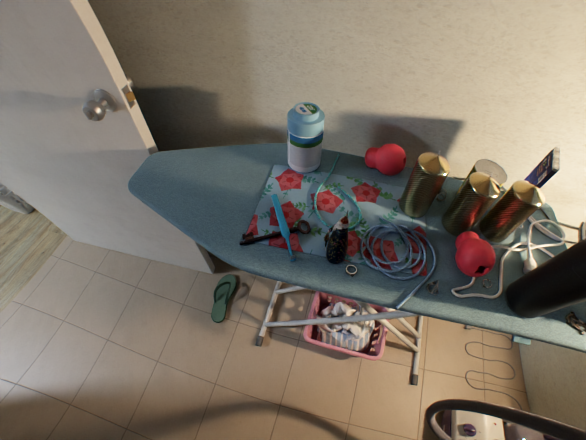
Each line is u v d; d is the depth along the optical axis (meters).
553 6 0.406
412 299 0.500
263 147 0.729
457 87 0.543
